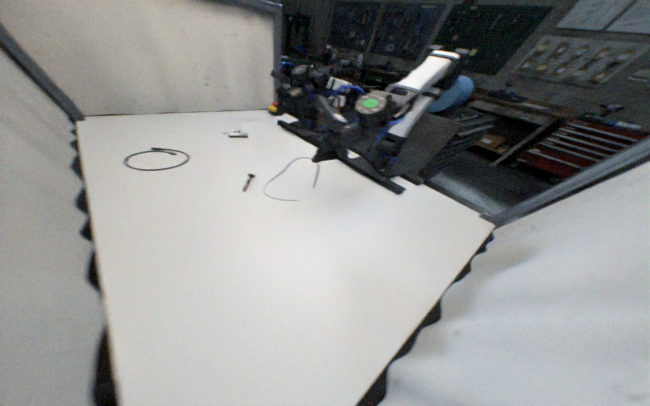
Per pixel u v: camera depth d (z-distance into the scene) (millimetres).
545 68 2392
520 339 199
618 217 276
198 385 252
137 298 318
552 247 327
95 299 300
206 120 943
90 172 536
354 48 4005
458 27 2767
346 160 761
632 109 2117
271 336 305
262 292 355
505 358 195
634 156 377
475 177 2348
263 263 400
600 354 145
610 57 2056
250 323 314
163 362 264
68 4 586
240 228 462
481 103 2513
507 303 270
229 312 322
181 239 415
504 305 272
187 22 749
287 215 519
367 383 278
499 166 2765
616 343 143
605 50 2041
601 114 2049
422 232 546
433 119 1123
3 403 163
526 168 2867
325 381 273
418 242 513
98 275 568
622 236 237
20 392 176
